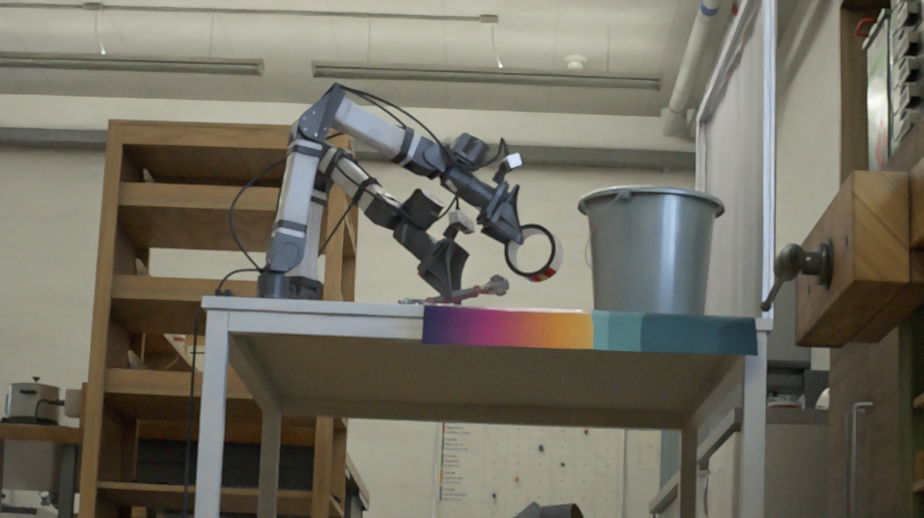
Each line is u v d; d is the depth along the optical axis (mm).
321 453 4954
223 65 8800
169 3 8771
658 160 10006
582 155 10012
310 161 4019
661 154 10012
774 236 3673
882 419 3681
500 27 8928
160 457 5558
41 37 9293
